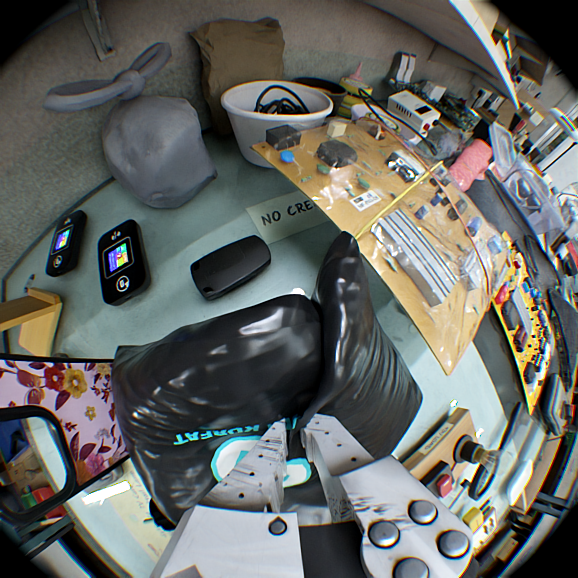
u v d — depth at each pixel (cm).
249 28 11.8
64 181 16.9
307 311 8.2
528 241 26.7
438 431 14.5
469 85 39.8
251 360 7.0
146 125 11.2
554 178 74.2
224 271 17.3
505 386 17.7
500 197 29.4
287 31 15.3
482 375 18.2
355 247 10.3
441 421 16.4
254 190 23.3
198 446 8.6
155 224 21.1
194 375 6.9
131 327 17.5
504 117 75.7
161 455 7.7
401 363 13.3
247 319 7.1
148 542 9.9
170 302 18.6
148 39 9.1
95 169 19.5
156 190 15.8
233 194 22.9
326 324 8.4
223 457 9.6
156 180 14.6
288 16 12.7
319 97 18.5
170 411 7.2
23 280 17.4
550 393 14.0
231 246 18.1
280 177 24.3
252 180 23.8
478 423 16.2
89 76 8.8
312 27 15.3
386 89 34.5
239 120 16.5
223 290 17.0
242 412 7.7
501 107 71.3
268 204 22.7
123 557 7.9
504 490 11.9
